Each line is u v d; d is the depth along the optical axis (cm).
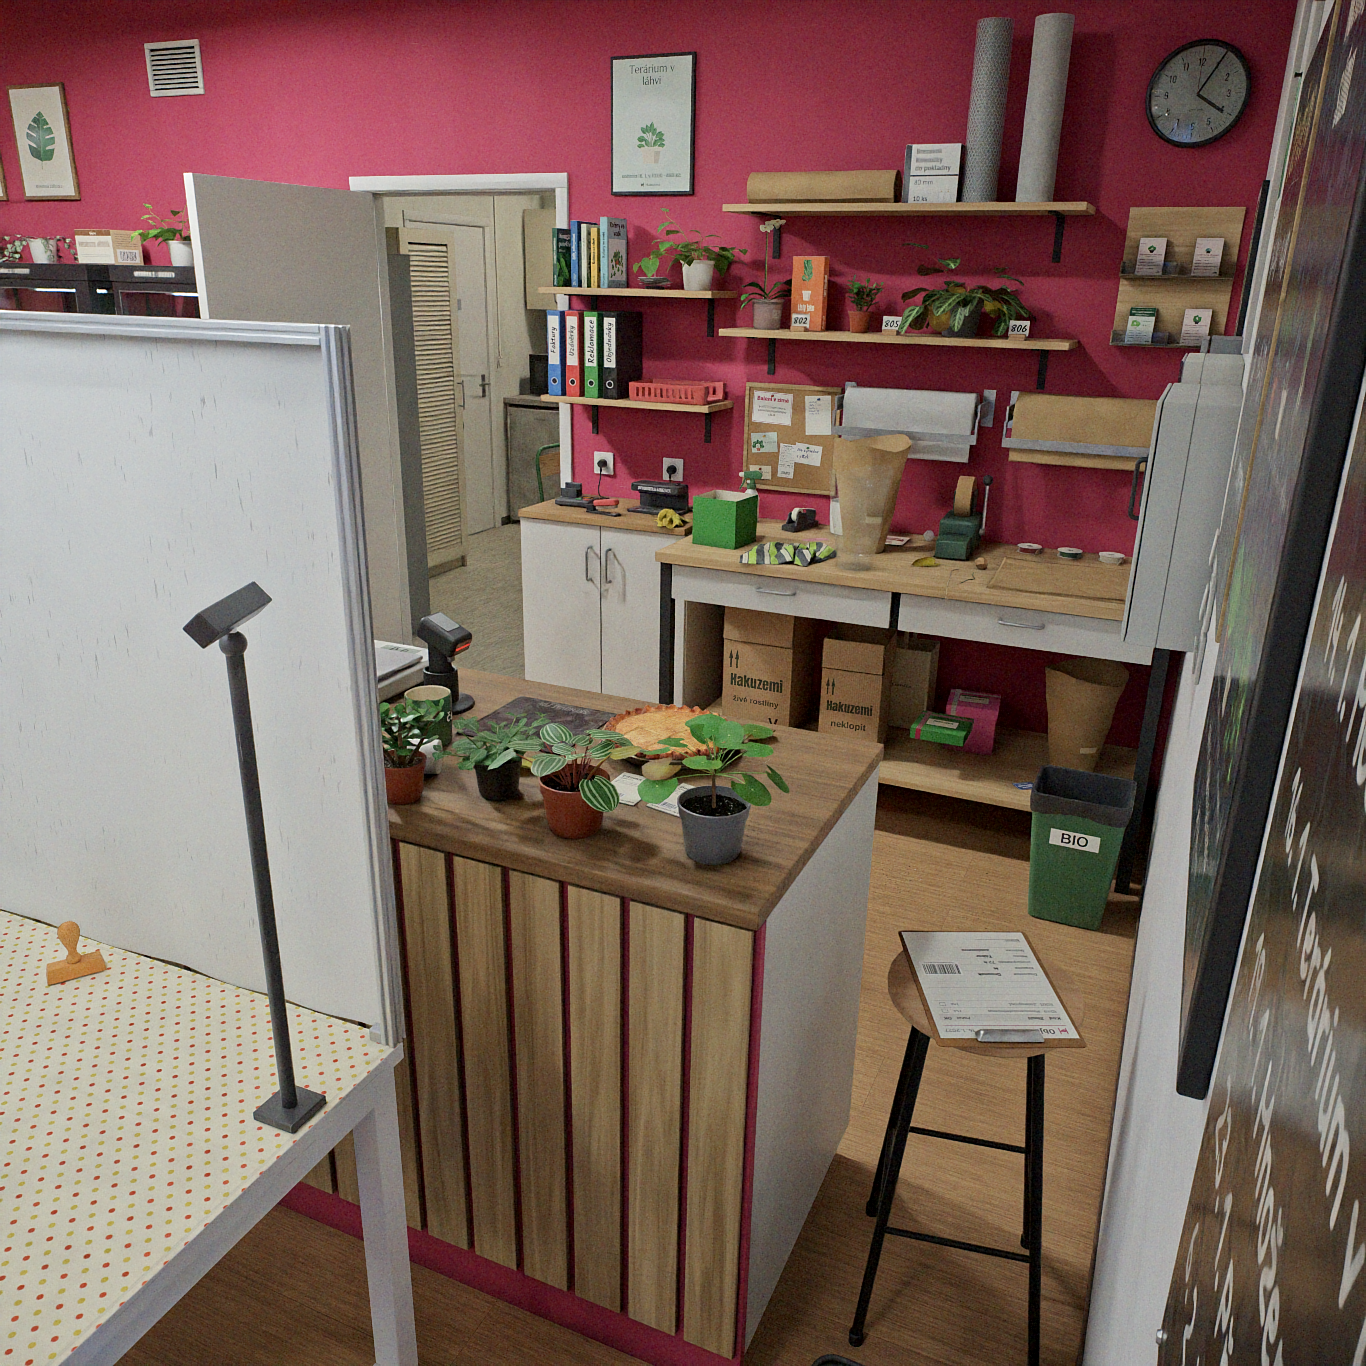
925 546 380.6
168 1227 117.9
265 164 464.7
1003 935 194.5
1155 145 334.5
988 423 377.6
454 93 421.0
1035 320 357.1
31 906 172.5
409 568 555.0
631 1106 170.2
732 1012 156.8
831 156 372.9
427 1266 204.9
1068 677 346.2
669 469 426.9
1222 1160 43.2
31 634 152.6
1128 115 335.0
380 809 135.4
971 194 342.8
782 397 403.2
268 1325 193.5
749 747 159.3
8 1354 103.7
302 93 447.5
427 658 230.3
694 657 416.3
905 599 337.6
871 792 201.6
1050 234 353.1
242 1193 122.7
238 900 152.4
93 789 157.4
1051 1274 206.9
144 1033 147.7
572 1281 189.7
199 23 457.3
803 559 352.3
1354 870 27.9
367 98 436.4
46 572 147.5
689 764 151.1
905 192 349.8
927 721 362.7
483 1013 177.2
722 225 394.7
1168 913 152.4
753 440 412.6
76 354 134.2
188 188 375.6
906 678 395.1
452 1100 186.5
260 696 139.3
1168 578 193.0
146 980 158.7
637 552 401.6
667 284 409.4
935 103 355.3
